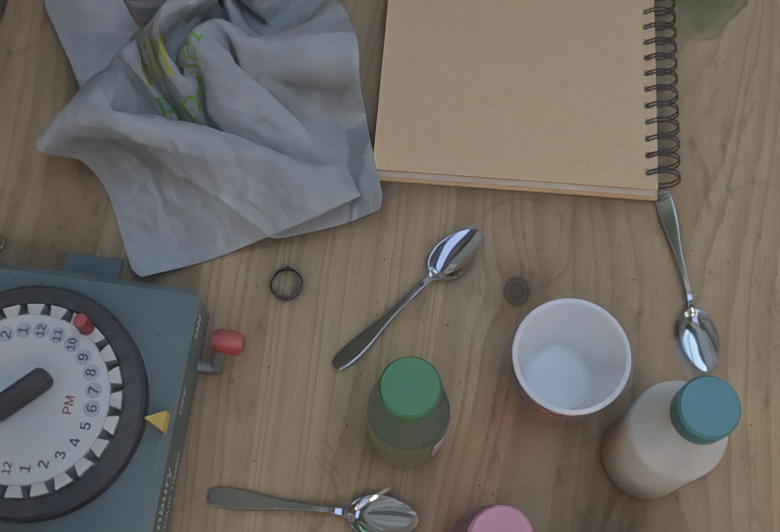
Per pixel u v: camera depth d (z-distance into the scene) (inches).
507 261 26.58
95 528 22.47
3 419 22.49
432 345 25.81
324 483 24.65
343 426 25.11
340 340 25.84
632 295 26.29
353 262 26.54
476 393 25.41
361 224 26.90
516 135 26.97
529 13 28.24
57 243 26.68
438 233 26.83
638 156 26.75
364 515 24.34
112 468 22.41
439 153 26.80
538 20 28.16
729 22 29.09
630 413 22.15
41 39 28.76
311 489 24.60
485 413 25.24
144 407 23.00
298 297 26.22
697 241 26.80
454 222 26.93
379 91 28.22
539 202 27.14
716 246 26.75
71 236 26.74
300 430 25.07
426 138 26.95
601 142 26.89
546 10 28.27
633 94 27.37
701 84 28.38
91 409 22.76
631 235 26.84
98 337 23.33
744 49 28.79
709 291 26.33
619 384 23.05
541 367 25.41
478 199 27.16
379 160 26.74
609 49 27.84
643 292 26.31
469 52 27.82
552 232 26.85
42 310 23.59
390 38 27.99
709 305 26.21
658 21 29.07
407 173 26.92
